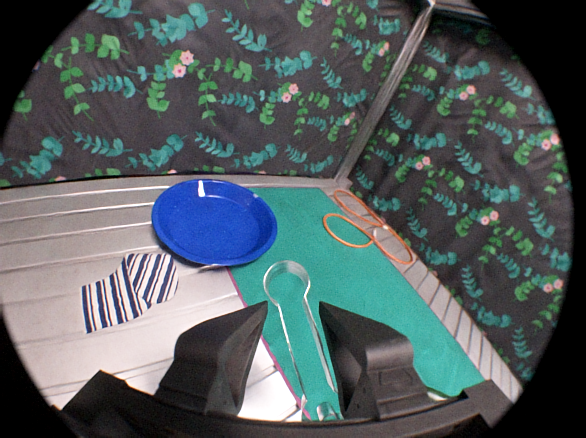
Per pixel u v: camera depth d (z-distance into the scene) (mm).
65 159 262
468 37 304
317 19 320
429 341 318
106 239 247
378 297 372
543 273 264
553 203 240
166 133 362
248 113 435
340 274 387
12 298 116
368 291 376
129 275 222
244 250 344
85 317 158
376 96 574
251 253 308
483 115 353
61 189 263
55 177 264
